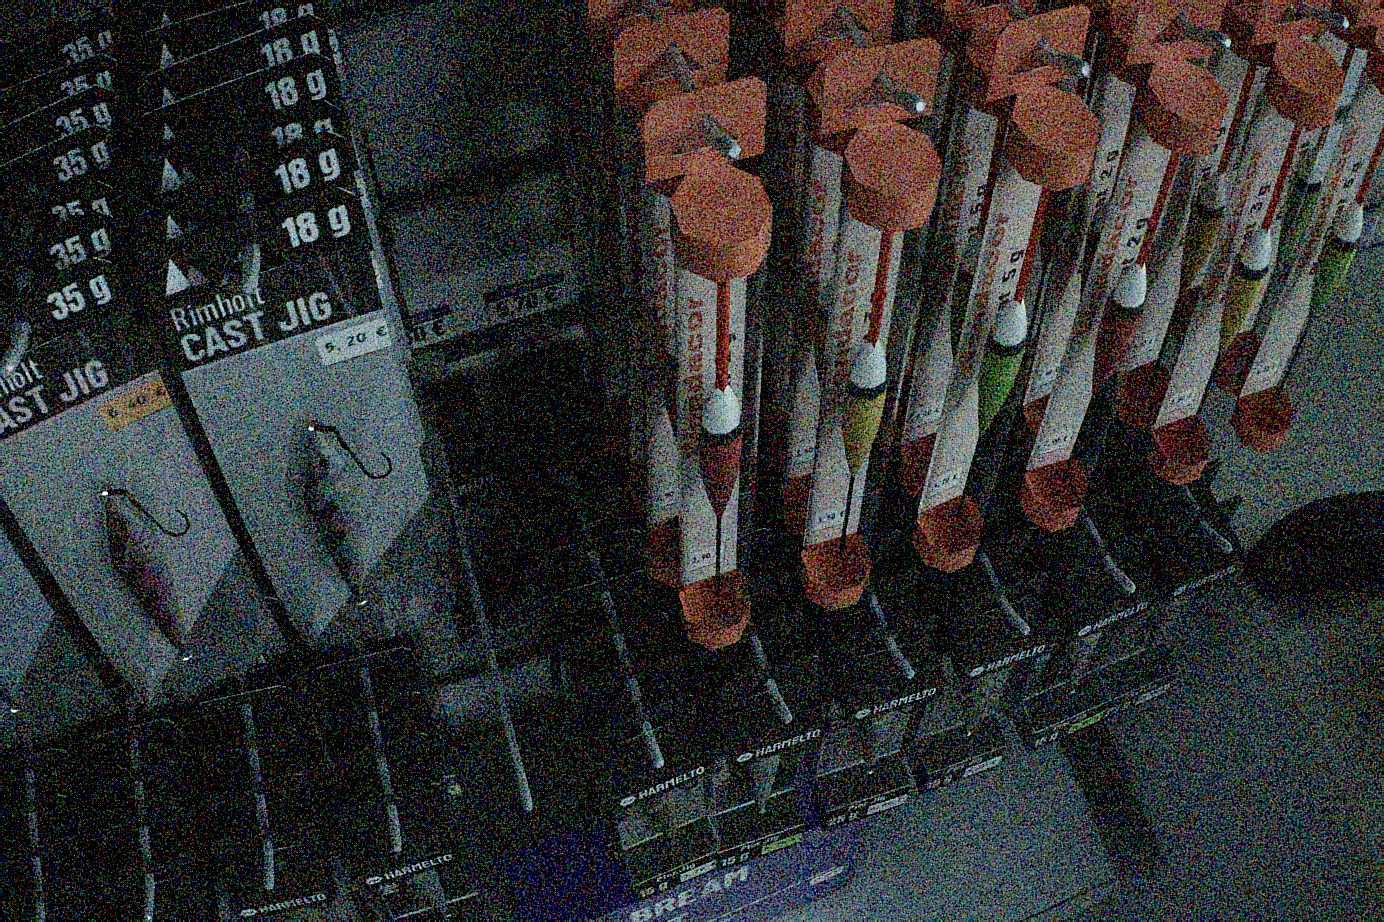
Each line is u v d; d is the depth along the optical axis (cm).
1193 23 35.4
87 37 35.3
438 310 59.1
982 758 64.9
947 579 57.8
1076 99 35.3
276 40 34.3
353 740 54.4
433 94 50.4
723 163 33.8
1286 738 67.8
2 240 31.5
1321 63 36.6
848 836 75.5
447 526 44.7
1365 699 64.6
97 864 51.9
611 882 70.4
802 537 50.0
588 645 55.4
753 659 56.3
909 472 50.2
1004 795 85.8
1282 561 65.6
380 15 46.9
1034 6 37.1
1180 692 79.4
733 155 30.7
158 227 31.0
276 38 34.2
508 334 61.6
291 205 30.2
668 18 33.4
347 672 54.6
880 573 58.5
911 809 85.5
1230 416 74.3
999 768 86.8
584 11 38.0
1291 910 69.9
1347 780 62.2
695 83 33.4
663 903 71.6
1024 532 59.8
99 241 31.1
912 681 55.6
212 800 50.9
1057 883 82.5
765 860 72.8
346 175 32.6
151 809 52.6
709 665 55.8
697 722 54.6
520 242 57.8
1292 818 68.4
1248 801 73.2
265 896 50.6
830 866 78.4
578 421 60.5
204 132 31.7
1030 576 55.6
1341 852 63.7
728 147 30.7
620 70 34.1
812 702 55.2
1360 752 63.0
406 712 54.4
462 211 55.4
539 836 84.8
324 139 31.5
